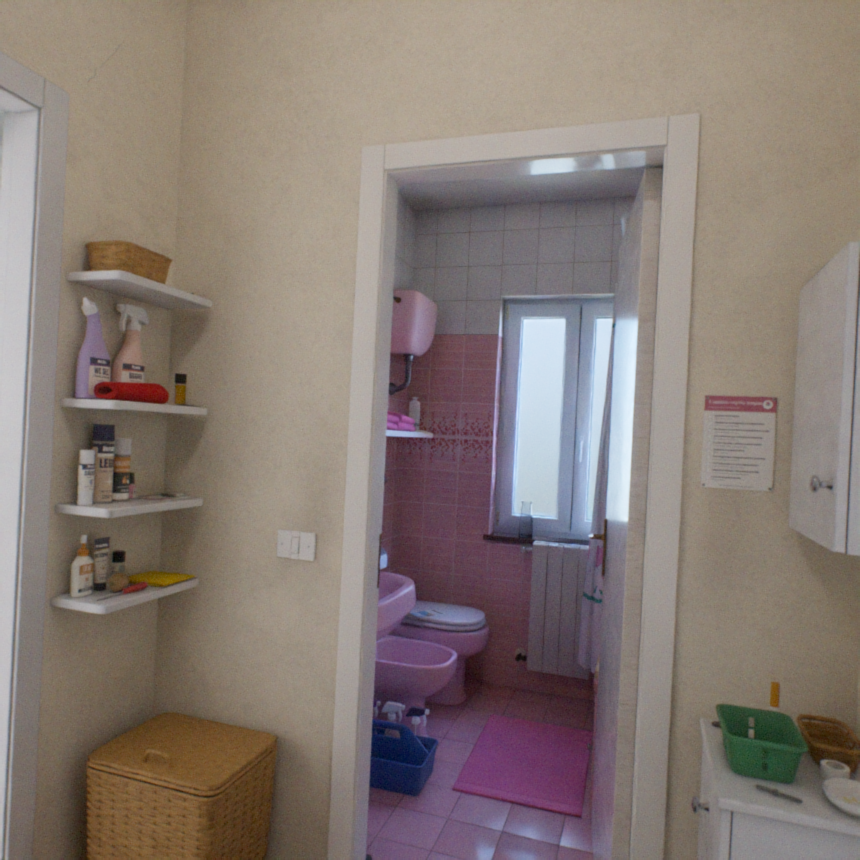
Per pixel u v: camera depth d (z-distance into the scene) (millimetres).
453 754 2892
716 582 1486
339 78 1805
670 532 1509
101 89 1682
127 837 1597
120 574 1689
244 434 1883
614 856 1668
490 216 3789
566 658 3498
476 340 3803
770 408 1455
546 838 2314
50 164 1539
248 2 1901
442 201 3768
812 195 1437
